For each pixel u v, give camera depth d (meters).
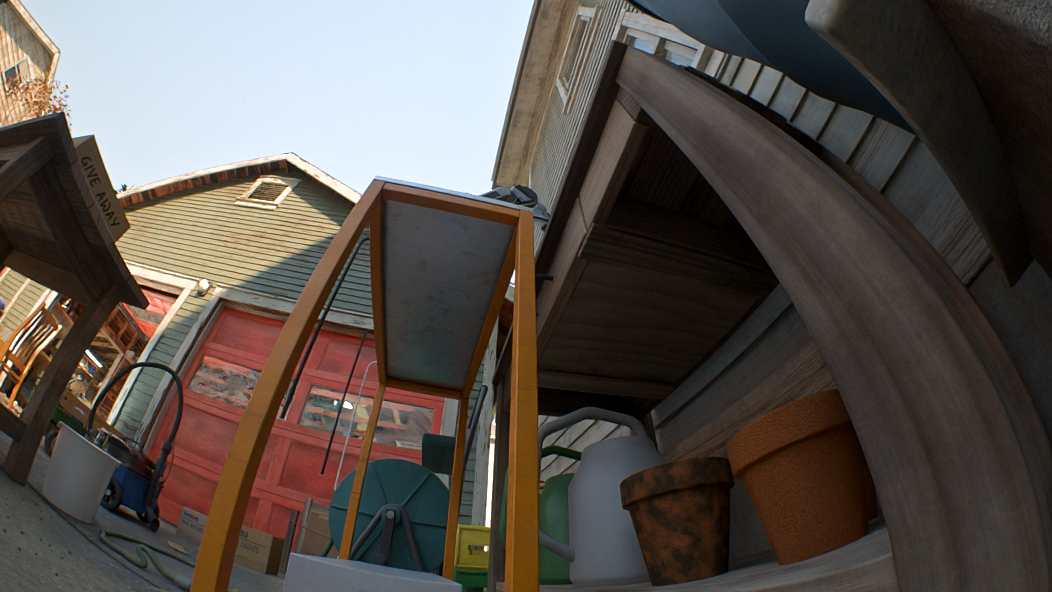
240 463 0.242
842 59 0.168
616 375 0.821
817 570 0.098
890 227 0.113
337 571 0.276
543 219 0.928
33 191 0.334
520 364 0.408
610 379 0.819
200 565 0.166
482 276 0.762
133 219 3.100
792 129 0.472
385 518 0.843
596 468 0.501
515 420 0.358
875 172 0.435
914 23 0.051
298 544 1.610
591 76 2.665
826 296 0.123
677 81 0.279
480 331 0.901
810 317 0.131
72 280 0.676
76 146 0.443
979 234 0.218
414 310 0.849
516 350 0.424
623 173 0.450
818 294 0.128
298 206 4.029
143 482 0.997
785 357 0.637
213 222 3.467
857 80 0.175
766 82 0.744
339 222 3.985
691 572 0.251
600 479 0.478
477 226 0.668
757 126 0.177
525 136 5.273
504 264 0.708
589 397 1.034
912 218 0.357
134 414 1.789
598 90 0.473
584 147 0.542
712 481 0.294
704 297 0.621
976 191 0.088
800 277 0.140
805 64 0.229
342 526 0.847
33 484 0.298
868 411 0.090
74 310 2.774
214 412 2.209
